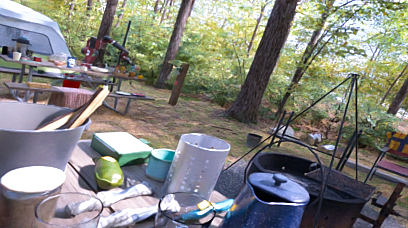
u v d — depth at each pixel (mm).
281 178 395
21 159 459
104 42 4097
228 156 3017
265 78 5531
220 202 565
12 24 6217
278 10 5244
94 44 3747
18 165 463
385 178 3166
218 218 541
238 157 3064
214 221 527
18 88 2674
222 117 5797
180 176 554
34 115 624
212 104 7888
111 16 11684
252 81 5572
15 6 6555
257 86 5548
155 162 638
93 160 632
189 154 541
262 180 412
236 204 416
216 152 538
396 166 2973
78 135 539
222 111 6798
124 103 4917
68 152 538
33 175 392
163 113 4768
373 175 3261
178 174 556
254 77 5542
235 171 2570
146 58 11099
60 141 492
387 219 2208
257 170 1771
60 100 3293
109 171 549
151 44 10843
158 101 6116
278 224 370
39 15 6842
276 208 365
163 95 7481
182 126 4050
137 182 622
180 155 557
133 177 643
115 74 3821
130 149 708
